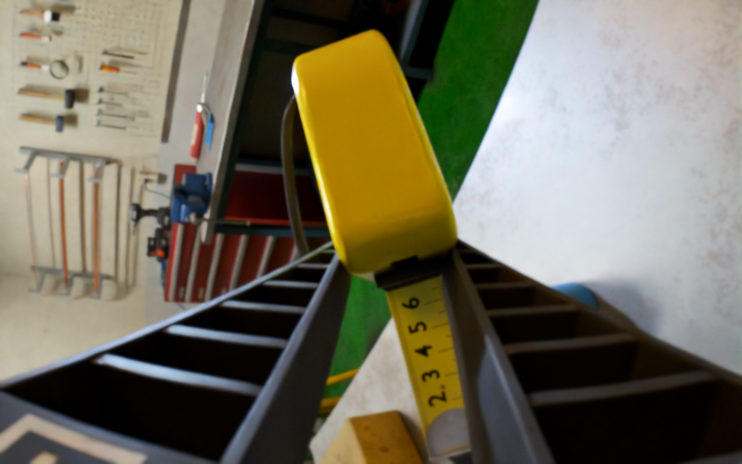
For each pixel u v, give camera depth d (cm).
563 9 30.6
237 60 163.3
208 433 5.4
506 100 35.9
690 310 17.8
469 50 165.5
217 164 176.8
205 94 242.8
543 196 30.5
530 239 30.9
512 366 5.8
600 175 25.9
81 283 280.3
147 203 264.7
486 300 8.8
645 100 23.3
